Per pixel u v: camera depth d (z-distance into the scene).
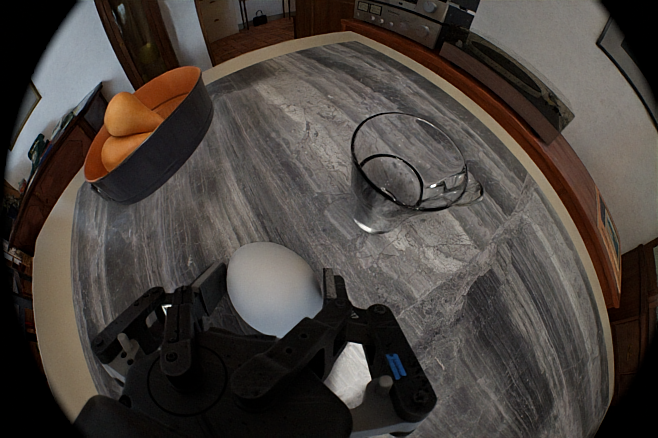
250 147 0.230
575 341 0.129
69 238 0.142
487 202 0.220
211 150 0.226
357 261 0.181
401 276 0.177
